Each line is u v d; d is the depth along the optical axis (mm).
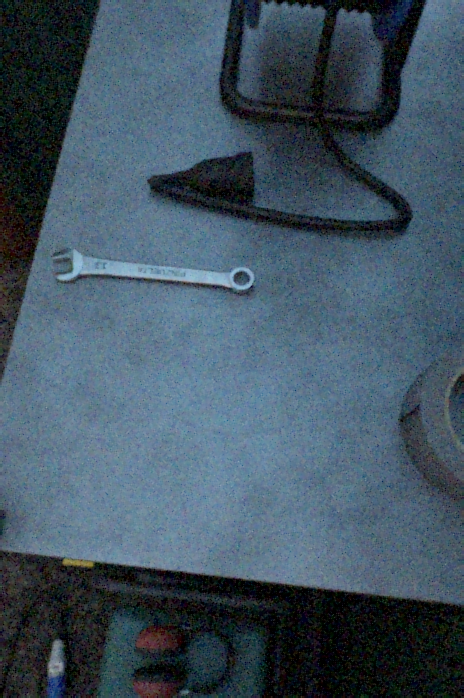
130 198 510
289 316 472
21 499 419
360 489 425
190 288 480
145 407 444
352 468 430
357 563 407
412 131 540
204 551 408
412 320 473
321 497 422
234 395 448
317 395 449
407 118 545
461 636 667
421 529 416
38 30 1473
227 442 436
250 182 483
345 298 479
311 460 432
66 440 434
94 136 532
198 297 477
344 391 451
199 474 427
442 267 490
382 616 998
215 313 472
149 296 477
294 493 423
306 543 411
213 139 533
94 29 578
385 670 946
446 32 584
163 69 561
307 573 404
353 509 420
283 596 1260
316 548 410
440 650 725
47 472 426
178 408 444
